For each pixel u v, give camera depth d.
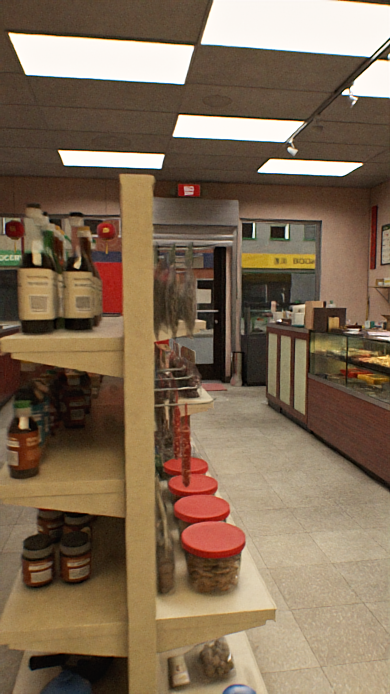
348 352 4.038
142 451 1.011
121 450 1.234
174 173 6.500
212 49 3.294
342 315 4.059
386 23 2.952
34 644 1.039
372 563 2.237
